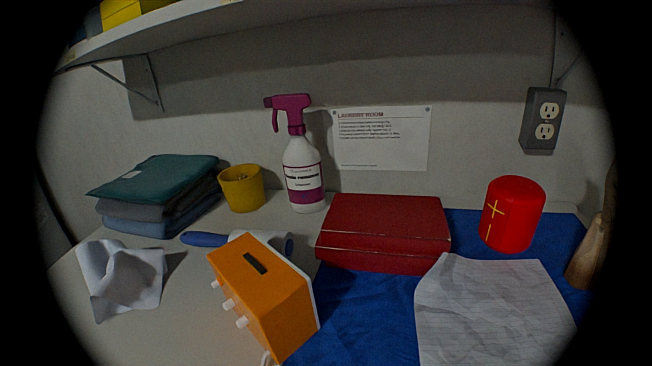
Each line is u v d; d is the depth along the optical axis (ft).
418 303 1.074
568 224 1.375
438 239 1.071
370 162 1.843
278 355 0.876
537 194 1.089
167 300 1.214
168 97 2.028
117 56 1.623
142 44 1.370
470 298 1.062
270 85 1.767
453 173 1.732
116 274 1.088
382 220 1.223
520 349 0.823
